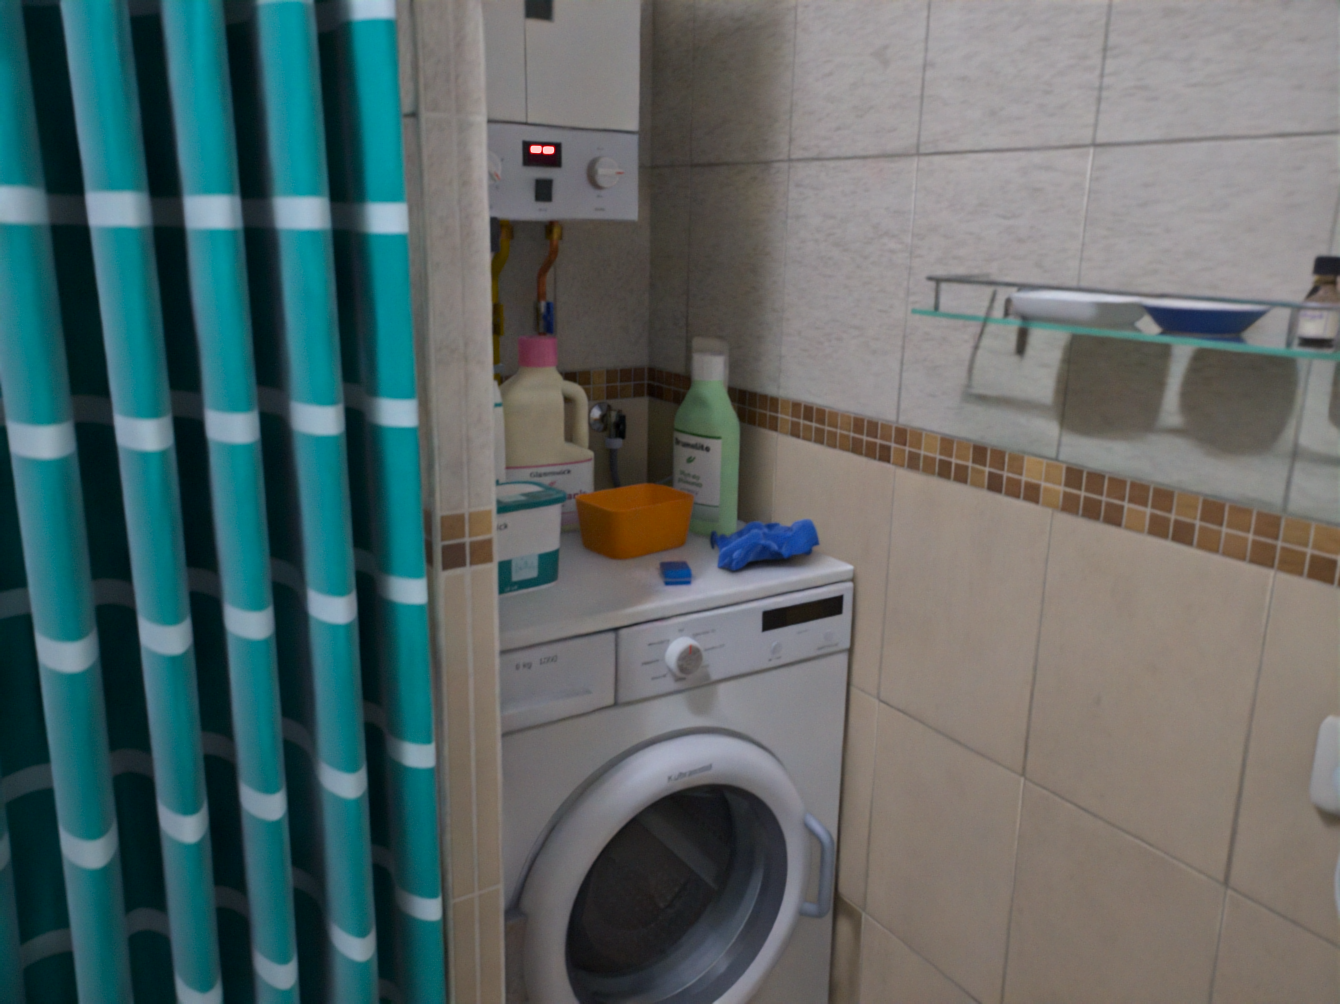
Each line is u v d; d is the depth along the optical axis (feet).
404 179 2.793
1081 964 4.293
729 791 4.845
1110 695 4.025
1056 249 3.992
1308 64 3.218
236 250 2.577
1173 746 3.837
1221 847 3.736
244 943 3.360
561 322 6.085
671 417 6.299
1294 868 3.536
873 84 4.657
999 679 4.459
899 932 5.167
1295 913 3.552
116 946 2.758
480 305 3.165
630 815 4.493
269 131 2.667
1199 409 3.608
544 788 4.413
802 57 5.009
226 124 2.518
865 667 5.141
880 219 4.714
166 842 2.857
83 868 2.688
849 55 4.756
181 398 3.000
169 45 2.519
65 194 2.782
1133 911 4.061
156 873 3.205
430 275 3.071
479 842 3.566
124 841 3.183
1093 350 3.911
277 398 3.039
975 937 4.755
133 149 2.435
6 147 2.302
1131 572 3.890
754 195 5.417
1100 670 4.048
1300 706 3.453
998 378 4.279
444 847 3.514
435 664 3.394
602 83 5.132
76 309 2.850
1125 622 3.935
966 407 4.432
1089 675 4.091
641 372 6.429
